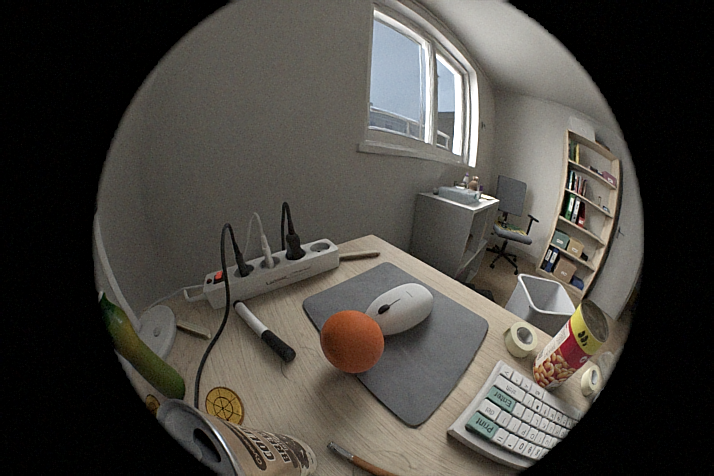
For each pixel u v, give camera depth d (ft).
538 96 2.581
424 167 2.967
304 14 0.558
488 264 5.399
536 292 2.094
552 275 4.039
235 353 0.466
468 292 0.884
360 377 0.474
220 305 0.647
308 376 0.465
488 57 2.164
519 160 4.852
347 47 1.183
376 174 2.352
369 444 0.252
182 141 0.702
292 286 0.897
